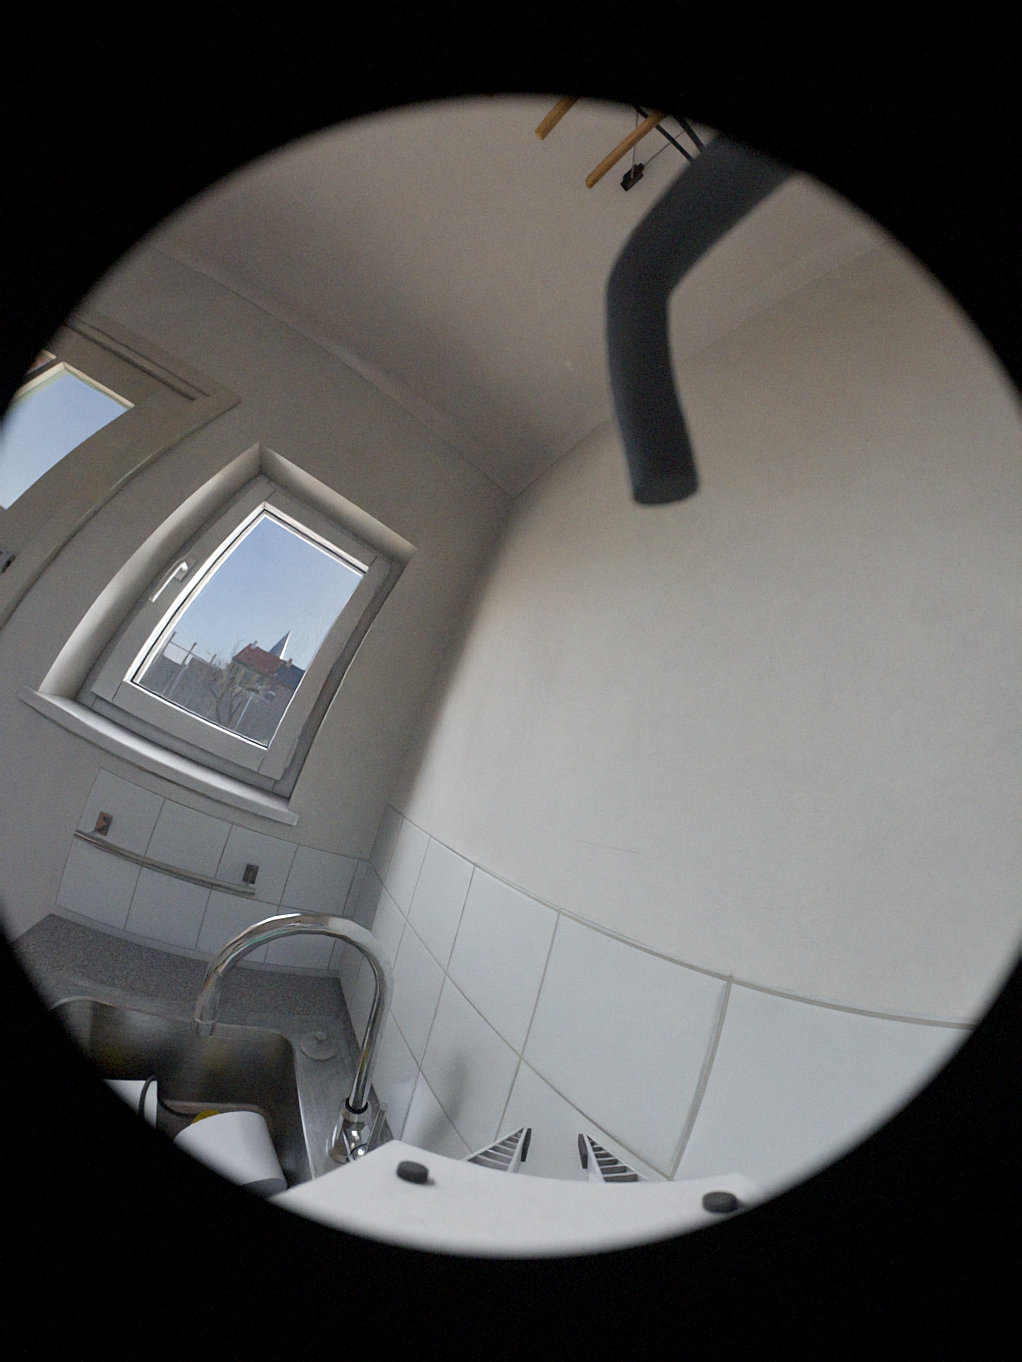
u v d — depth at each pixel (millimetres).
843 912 93
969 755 71
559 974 190
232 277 413
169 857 337
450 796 468
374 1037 203
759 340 360
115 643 386
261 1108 166
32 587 206
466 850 370
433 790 524
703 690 232
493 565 926
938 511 105
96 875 230
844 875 102
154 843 324
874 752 115
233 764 542
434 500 945
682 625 279
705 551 292
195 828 386
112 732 319
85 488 262
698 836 181
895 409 137
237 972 327
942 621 98
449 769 513
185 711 489
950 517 97
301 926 204
